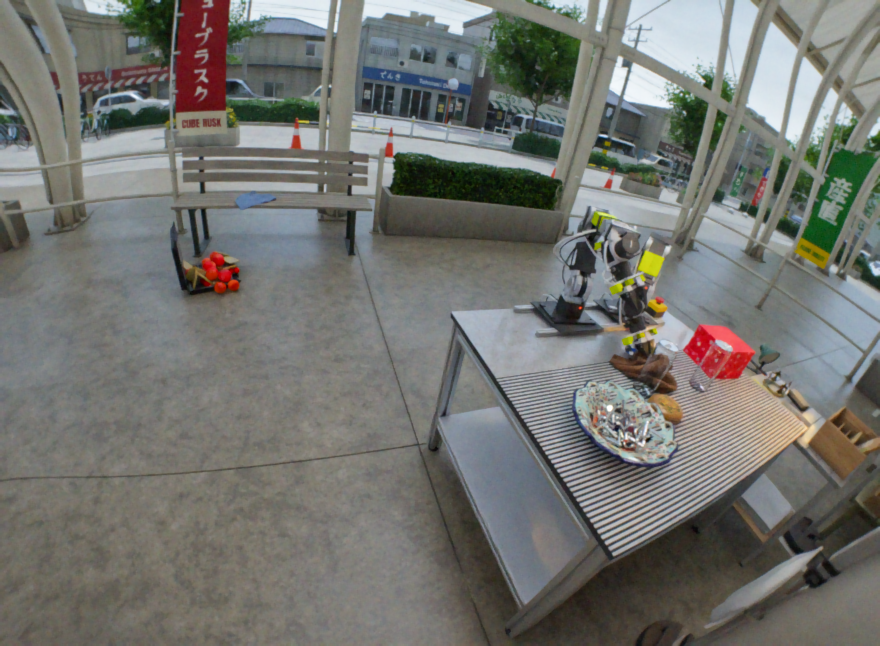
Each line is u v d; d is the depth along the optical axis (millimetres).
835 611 542
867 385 2820
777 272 3907
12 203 2331
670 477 776
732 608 698
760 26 3852
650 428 814
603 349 1206
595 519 664
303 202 2876
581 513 687
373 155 3290
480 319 1228
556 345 1174
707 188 5565
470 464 1285
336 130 3405
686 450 858
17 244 2356
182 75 2350
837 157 2927
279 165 2911
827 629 554
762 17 3777
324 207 2869
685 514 693
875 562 492
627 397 908
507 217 4086
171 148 2617
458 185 3736
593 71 3866
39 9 2082
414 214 3714
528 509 1166
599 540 640
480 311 1274
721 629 774
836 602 541
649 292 1106
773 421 1020
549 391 971
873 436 985
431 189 3683
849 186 2858
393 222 3691
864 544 492
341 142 3484
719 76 4918
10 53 1910
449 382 1356
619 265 982
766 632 677
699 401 1047
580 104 4478
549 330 1213
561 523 1137
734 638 755
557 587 793
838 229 3111
